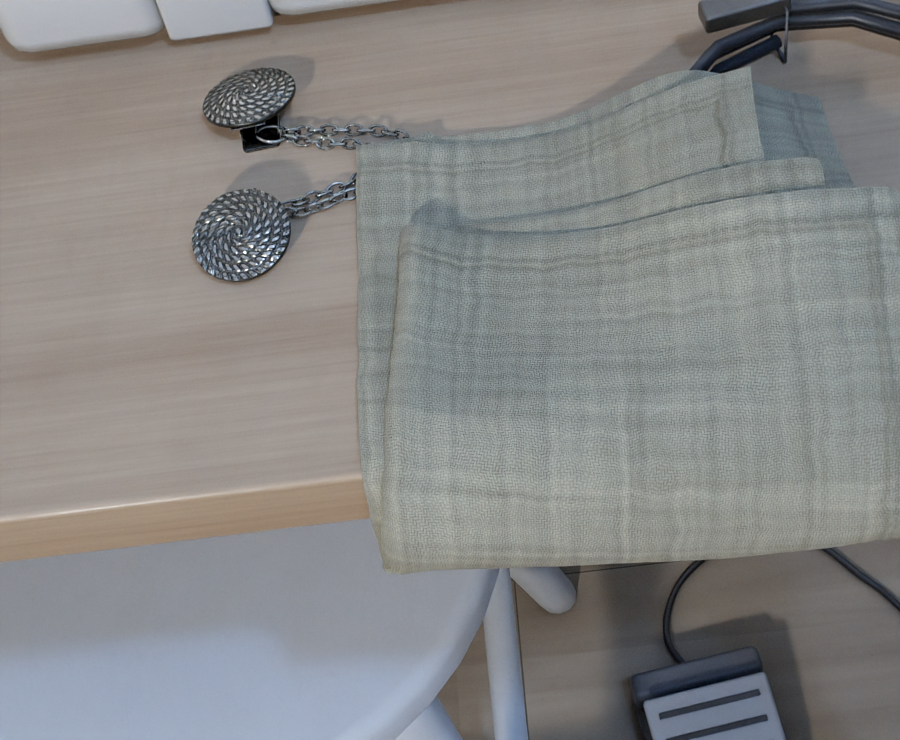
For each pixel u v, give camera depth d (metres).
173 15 0.480
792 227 0.400
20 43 0.486
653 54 0.467
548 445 0.393
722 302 0.401
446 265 0.426
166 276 0.444
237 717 0.697
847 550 1.195
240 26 0.485
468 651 1.189
